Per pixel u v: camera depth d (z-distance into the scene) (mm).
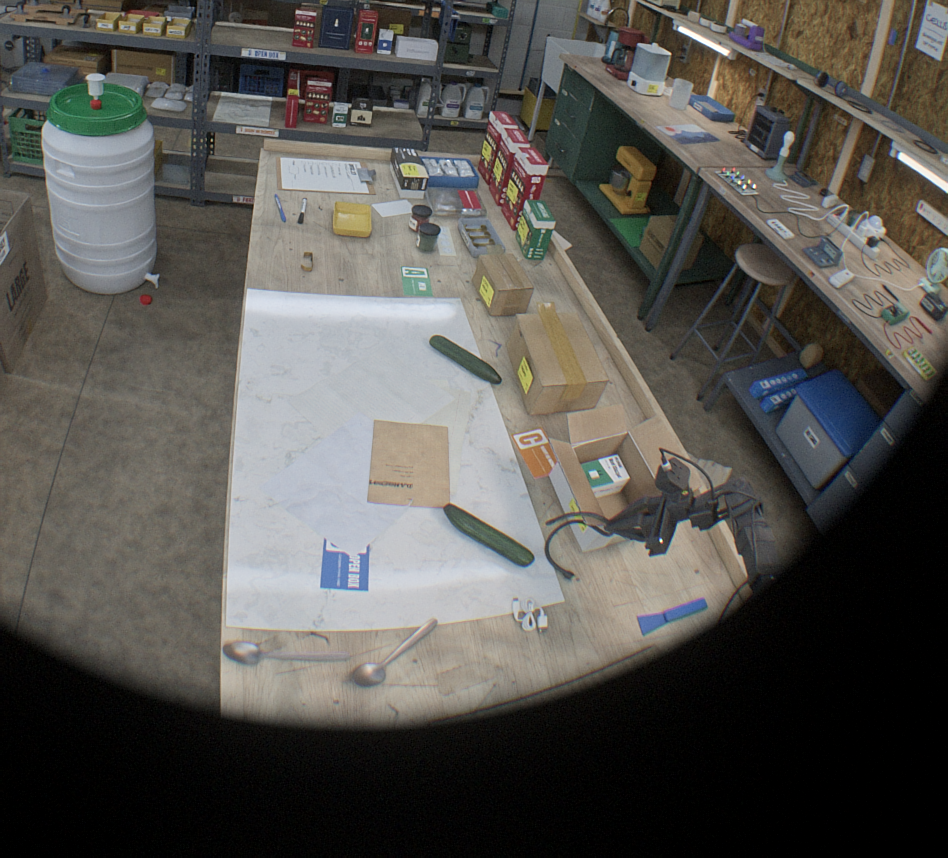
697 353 2351
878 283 1398
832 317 1960
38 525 1210
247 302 1352
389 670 500
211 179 3387
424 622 593
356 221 1776
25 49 3366
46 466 1453
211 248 2914
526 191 1777
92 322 2217
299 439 973
